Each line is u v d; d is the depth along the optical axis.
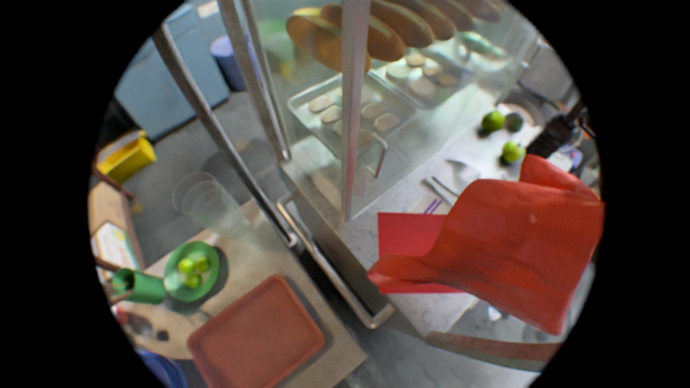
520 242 0.237
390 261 0.439
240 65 0.411
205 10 1.553
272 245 0.640
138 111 1.434
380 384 1.069
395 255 0.436
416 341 1.165
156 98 1.471
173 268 0.585
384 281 0.509
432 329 0.497
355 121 0.289
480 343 0.297
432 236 0.597
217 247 0.632
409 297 0.529
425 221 0.617
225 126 1.827
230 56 1.687
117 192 1.371
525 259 0.242
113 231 1.103
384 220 0.616
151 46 1.180
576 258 0.198
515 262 0.254
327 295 1.266
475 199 0.278
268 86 0.471
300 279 0.600
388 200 0.645
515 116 0.757
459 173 0.673
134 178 1.586
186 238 1.389
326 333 0.543
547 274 0.232
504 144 0.695
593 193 0.181
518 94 1.288
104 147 1.585
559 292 0.236
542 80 0.987
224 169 1.632
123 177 1.539
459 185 0.657
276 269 0.610
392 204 0.640
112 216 1.164
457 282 0.376
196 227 1.425
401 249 0.581
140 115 1.466
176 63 0.335
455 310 0.516
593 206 0.166
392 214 0.625
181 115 1.705
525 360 0.195
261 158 1.682
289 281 0.597
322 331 0.544
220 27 1.753
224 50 1.866
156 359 0.405
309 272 1.320
